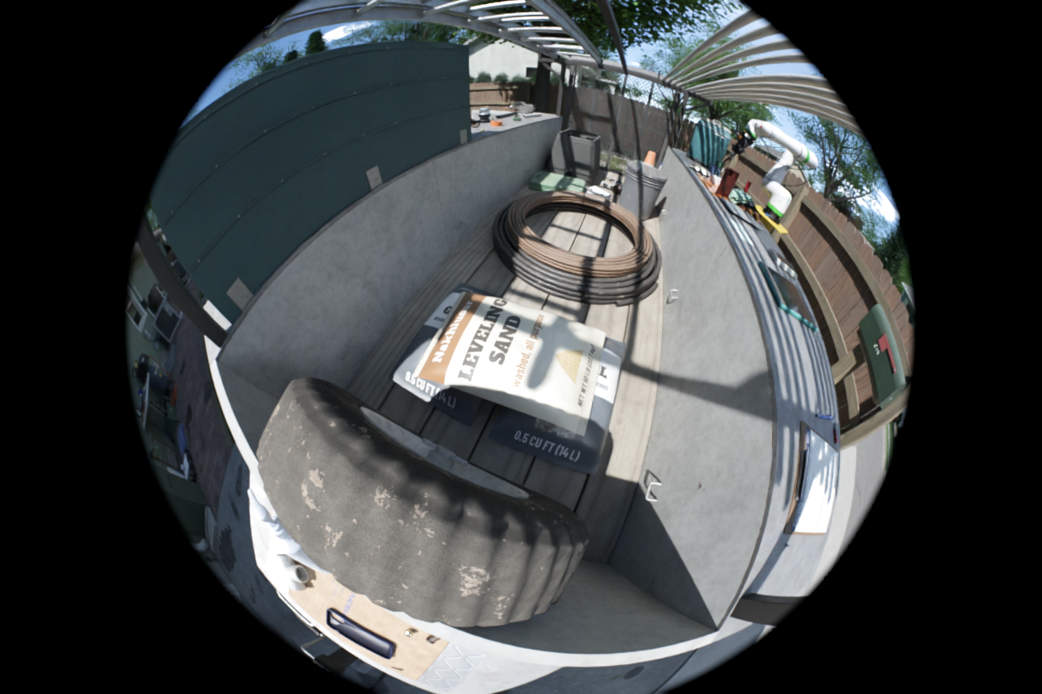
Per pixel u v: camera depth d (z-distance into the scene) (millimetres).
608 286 966
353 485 129
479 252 1184
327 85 229
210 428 702
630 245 1303
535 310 745
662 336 945
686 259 886
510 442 680
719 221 615
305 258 450
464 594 108
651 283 1052
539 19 457
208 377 952
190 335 1136
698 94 932
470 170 994
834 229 546
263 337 377
